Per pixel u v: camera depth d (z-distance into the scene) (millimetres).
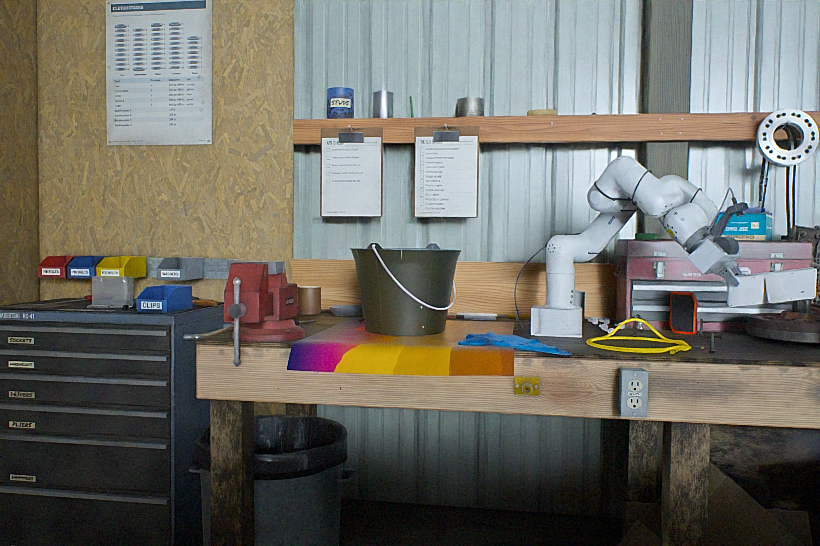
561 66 2500
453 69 2559
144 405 2156
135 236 2631
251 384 1767
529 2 2511
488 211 2576
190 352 2234
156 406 2146
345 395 1730
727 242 1587
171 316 2124
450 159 2429
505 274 2424
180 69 2572
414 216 2459
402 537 2623
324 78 2638
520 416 2574
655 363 1613
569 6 2487
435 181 2440
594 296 2381
